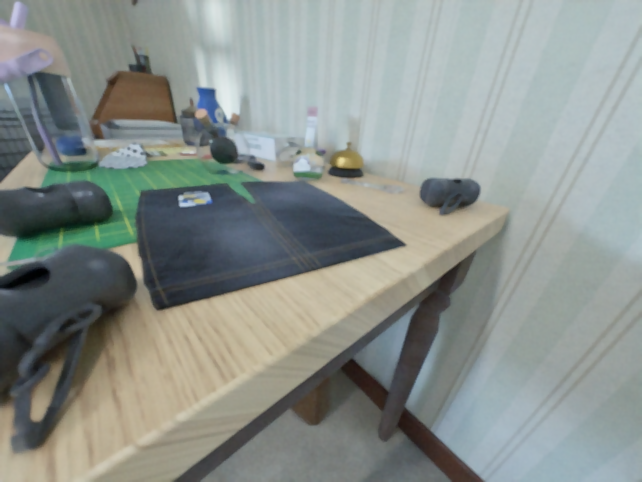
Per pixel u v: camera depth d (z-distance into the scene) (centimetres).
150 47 172.0
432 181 36.0
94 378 11.2
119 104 149.2
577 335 38.7
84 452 8.8
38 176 40.7
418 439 71.2
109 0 189.6
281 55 72.5
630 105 29.1
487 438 55.8
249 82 89.4
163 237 22.7
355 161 51.2
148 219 26.0
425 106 46.3
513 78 36.1
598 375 38.1
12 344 9.9
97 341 13.0
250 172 52.3
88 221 24.5
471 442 59.4
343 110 61.0
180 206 30.1
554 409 44.0
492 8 35.7
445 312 55.0
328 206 34.0
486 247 45.0
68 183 23.0
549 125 34.6
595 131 31.6
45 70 36.3
